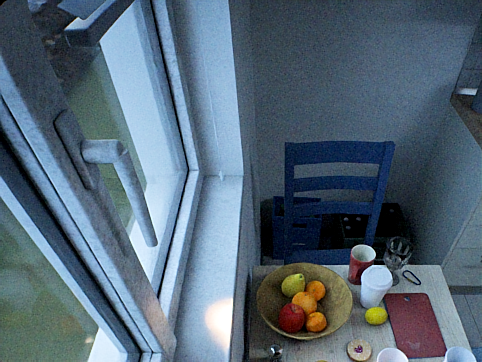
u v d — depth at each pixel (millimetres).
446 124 1706
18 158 301
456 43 1476
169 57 757
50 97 292
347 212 1475
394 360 929
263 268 1167
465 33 1447
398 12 1382
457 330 1052
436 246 1847
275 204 2086
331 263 1585
